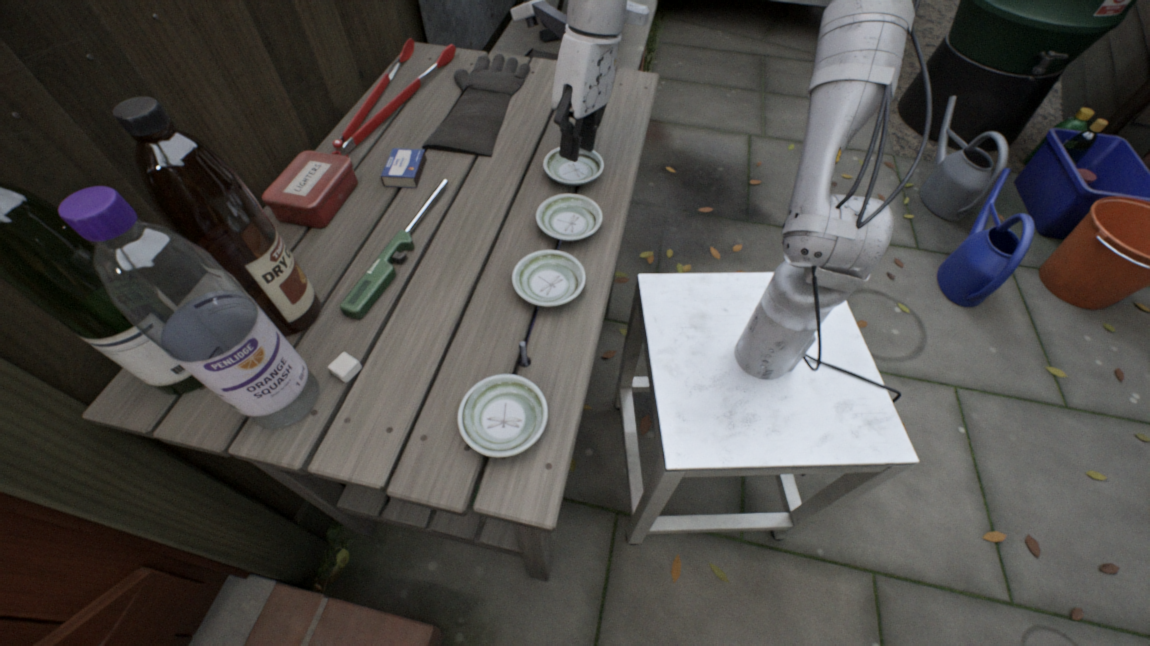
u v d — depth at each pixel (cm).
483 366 58.4
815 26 275.3
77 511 56.4
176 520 69.8
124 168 56.9
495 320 62.4
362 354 59.2
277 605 92.7
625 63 147.0
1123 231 158.1
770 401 78.1
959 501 122.3
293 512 102.3
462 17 127.7
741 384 79.8
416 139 84.5
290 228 71.3
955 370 144.7
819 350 64.5
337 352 59.1
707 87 235.1
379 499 96.7
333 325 61.4
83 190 32.7
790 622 106.4
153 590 75.2
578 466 125.7
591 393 138.1
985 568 113.4
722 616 106.8
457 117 87.6
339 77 89.6
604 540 115.4
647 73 99.0
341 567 110.5
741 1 293.1
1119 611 108.9
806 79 241.1
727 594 109.3
